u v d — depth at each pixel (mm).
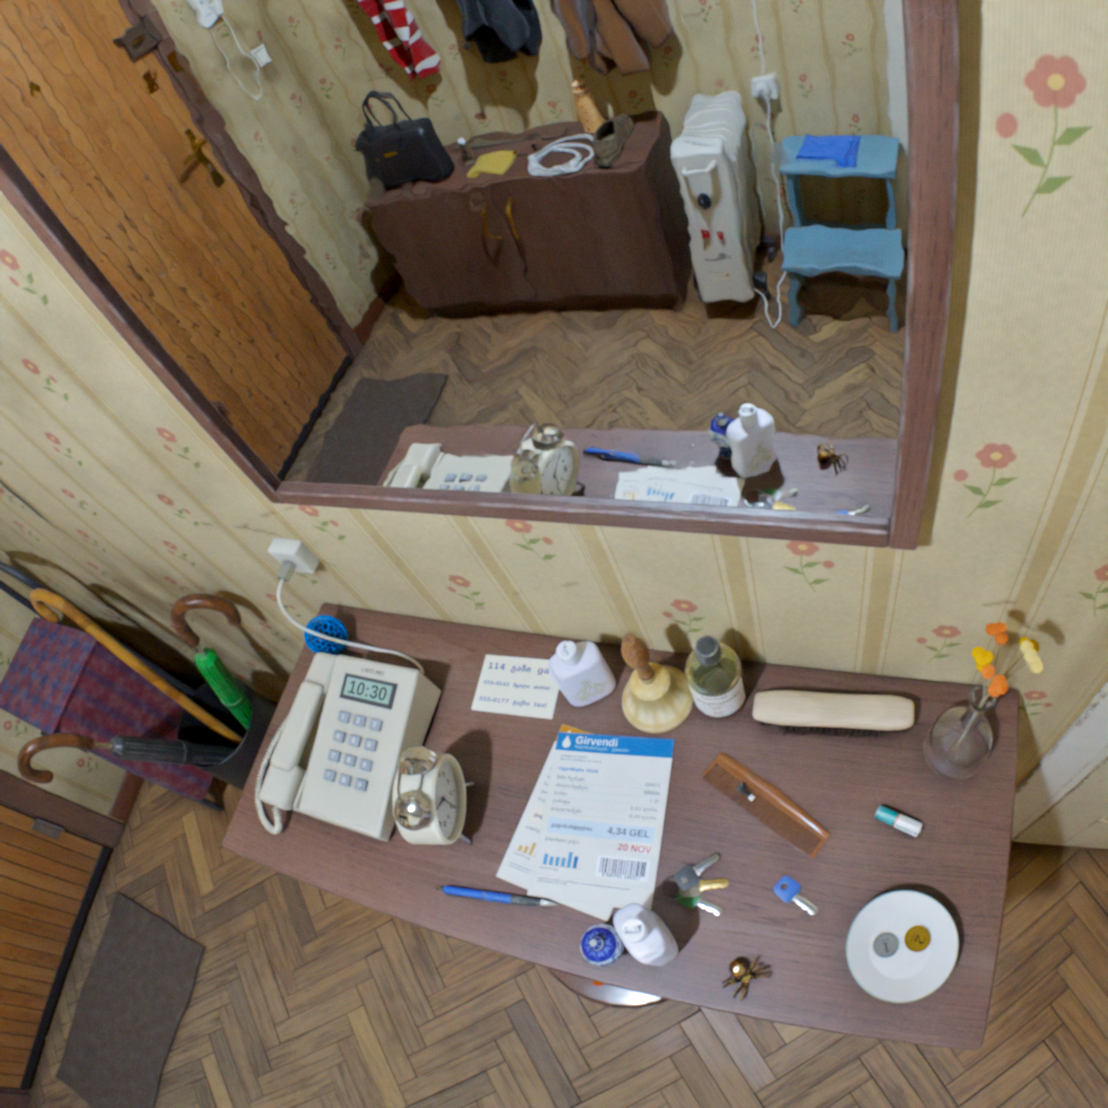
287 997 1504
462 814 814
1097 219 295
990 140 285
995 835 648
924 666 740
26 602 1494
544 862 776
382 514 783
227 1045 1464
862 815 705
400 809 723
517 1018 1365
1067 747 794
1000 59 251
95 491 985
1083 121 258
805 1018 612
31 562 1521
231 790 1864
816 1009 614
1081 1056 992
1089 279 324
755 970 653
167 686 1388
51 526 1211
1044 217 307
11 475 1050
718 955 672
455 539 785
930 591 619
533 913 749
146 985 1593
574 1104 1235
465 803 822
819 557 625
